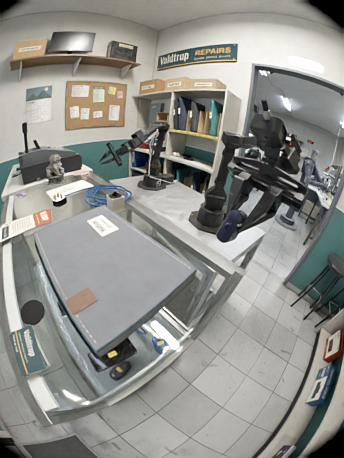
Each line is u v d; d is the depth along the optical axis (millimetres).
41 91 988
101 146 1892
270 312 1199
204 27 848
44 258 296
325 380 371
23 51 433
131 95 1731
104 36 932
